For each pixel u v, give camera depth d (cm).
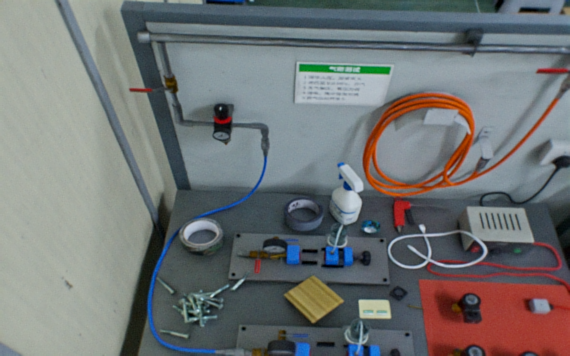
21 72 80.5
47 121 89.4
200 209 157.7
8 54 76.8
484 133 138.0
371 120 135.1
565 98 126.0
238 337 131.9
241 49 115.1
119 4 122.0
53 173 92.6
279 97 128.4
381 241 149.8
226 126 128.8
